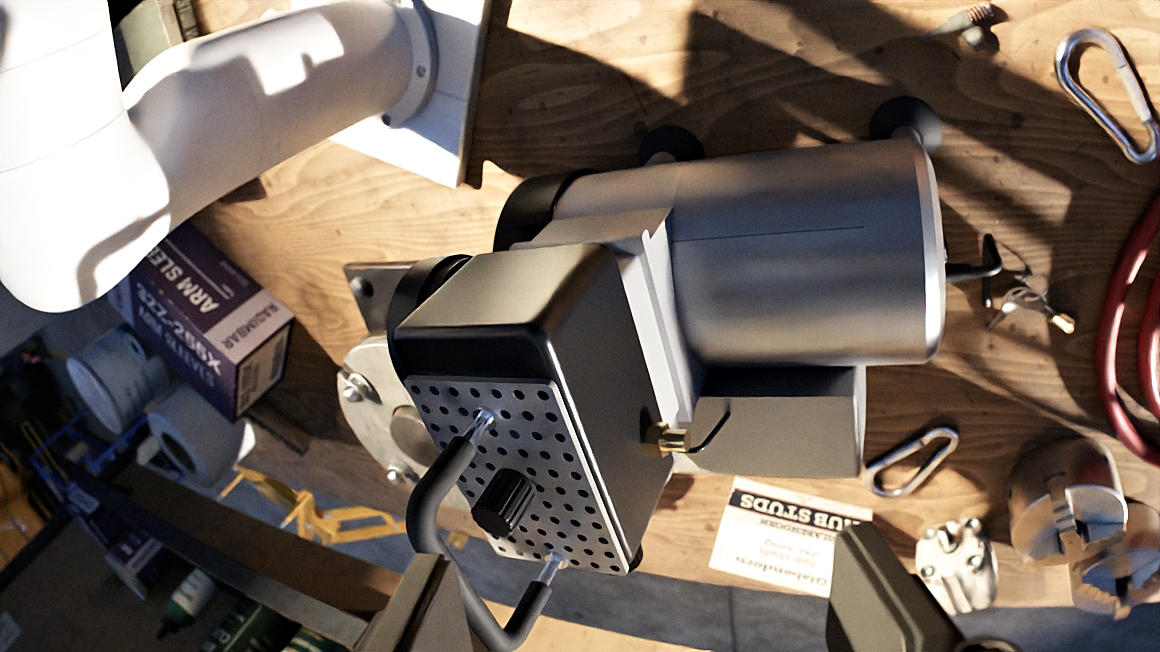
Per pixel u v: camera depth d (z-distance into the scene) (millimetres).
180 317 613
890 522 522
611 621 2516
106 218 233
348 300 633
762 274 293
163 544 664
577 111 432
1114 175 308
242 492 3463
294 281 654
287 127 335
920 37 322
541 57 419
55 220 209
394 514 851
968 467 460
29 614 678
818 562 510
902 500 504
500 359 218
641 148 425
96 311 981
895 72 339
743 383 344
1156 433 373
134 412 885
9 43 162
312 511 1928
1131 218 315
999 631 1744
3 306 2155
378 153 496
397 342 235
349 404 537
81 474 832
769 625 2138
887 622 86
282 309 682
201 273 651
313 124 357
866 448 490
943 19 311
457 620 114
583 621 2606
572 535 255
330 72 354
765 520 517
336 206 569
